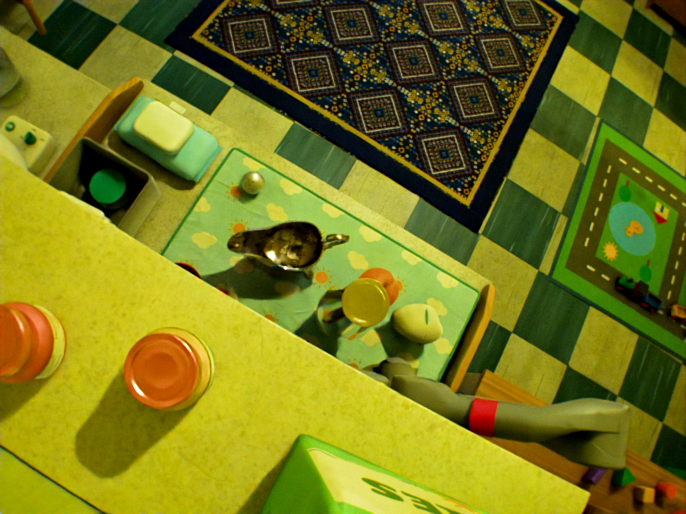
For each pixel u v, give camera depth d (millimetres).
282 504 273
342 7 2124
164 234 918
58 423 344
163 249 881
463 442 397
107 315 368
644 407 1981
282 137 1941
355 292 646
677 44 2511
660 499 1067
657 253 2154
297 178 989
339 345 900
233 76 1956
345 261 935
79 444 344
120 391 358
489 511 388
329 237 811
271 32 2033
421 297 949
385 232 997
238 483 359
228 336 382
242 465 363
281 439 372
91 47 1880
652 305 2035
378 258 949
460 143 2077
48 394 347
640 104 2339
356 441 382
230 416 369
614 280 2077
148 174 841
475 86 2156
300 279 912
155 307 376
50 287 364
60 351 341
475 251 1985
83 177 905
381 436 386
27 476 319
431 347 930
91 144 851
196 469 356
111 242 380
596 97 2287
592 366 1975
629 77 2366
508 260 2004
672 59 2471
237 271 894
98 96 950
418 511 232
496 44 2234
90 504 340
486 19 2258
